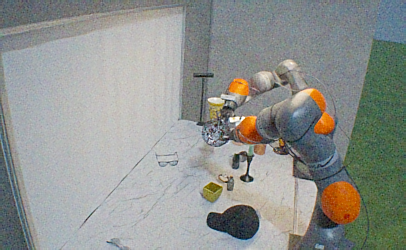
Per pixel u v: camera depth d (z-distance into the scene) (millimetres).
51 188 1316
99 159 1679
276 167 2249
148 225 1636
